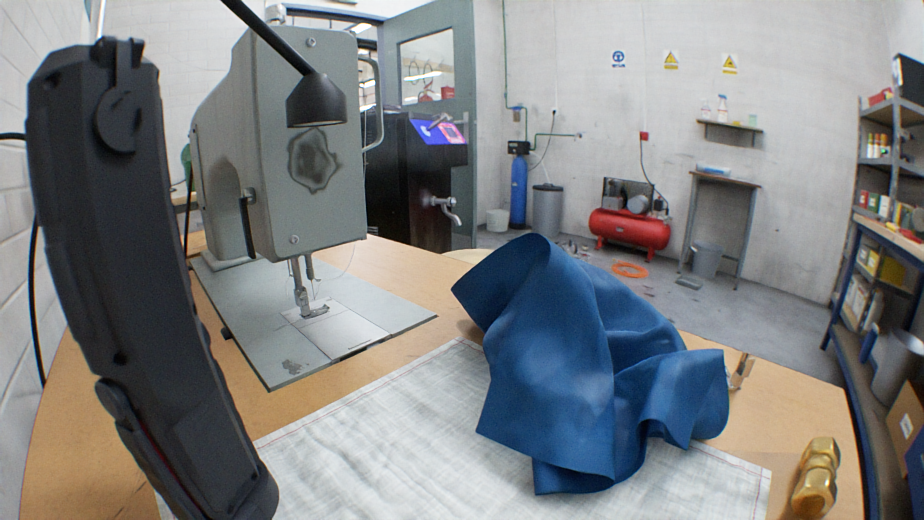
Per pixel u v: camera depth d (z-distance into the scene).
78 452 0.159
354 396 0.244
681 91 2.291
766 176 1.964
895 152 0.648
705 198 2.452
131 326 0.087
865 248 1.150
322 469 0.182
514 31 3.248
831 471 0.092
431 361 0.283
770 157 1.886
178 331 0.107
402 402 0.238
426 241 1.959
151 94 0.082
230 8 0.140
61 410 0.193
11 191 0.293
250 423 0.216
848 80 1.054
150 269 0.094
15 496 0.140
